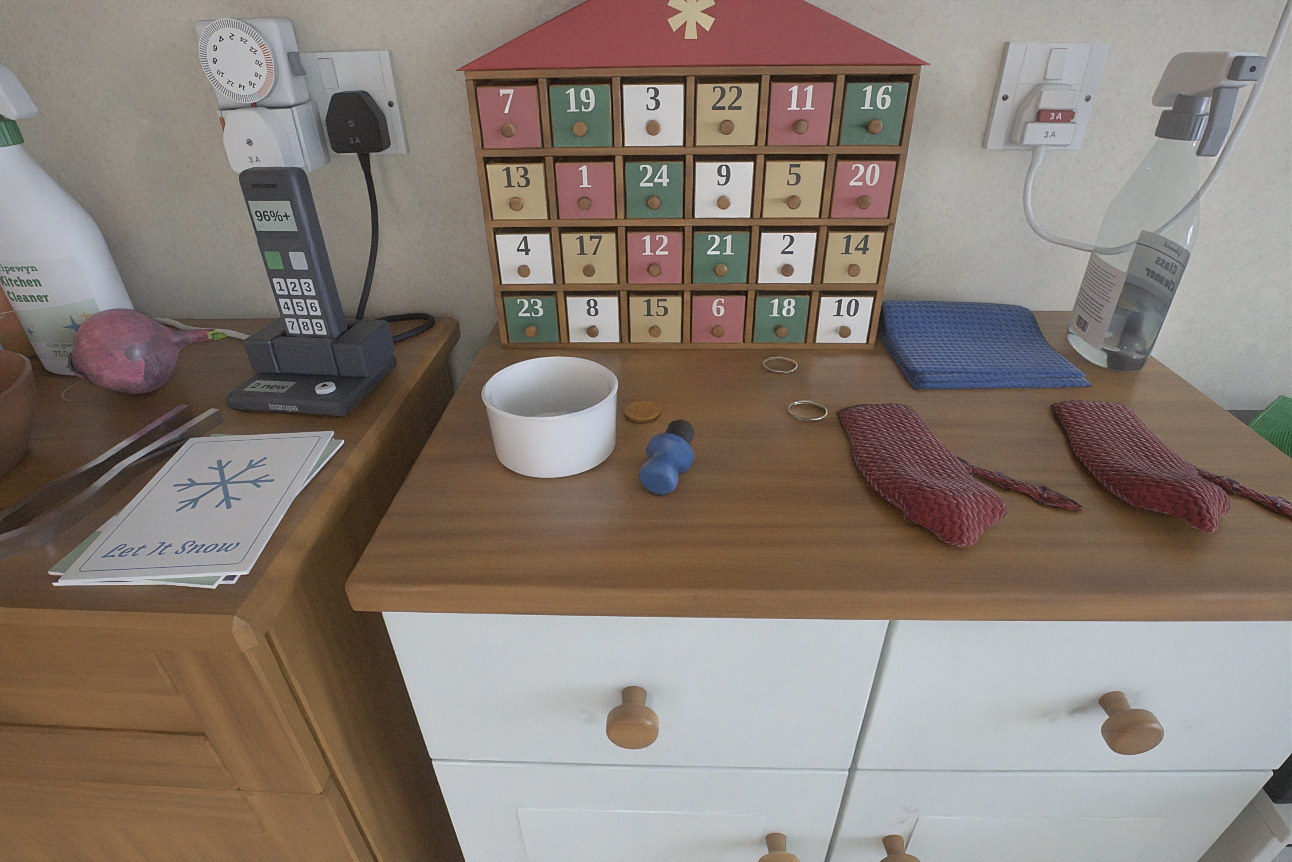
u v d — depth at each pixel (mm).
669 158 575
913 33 561
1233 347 701
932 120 597
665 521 406
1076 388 540
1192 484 385
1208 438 474
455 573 370
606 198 545
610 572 369
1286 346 698
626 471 451
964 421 499
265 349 537
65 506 407
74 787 475
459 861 761
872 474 429
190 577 363
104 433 504
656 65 492
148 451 460
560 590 360
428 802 664
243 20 528
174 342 554
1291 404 672
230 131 551
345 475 458
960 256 661
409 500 427
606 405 435
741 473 447
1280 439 600
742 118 509
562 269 583
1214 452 459
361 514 521
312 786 457
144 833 517
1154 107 582
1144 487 398
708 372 574
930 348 591
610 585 361
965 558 374
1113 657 390
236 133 552
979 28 557
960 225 645
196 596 357
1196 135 483
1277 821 469
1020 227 644
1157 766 447
